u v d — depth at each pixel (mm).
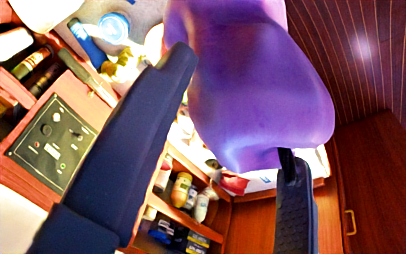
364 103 1320
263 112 73
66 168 421
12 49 433
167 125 53
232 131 80
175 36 128
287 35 85
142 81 53
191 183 891
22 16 442
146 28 440
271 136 76
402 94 1161
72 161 439
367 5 868
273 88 72
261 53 77
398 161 1034
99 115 539
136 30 448
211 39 89
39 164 369
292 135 72
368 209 998
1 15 424
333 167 728
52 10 428
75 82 502
